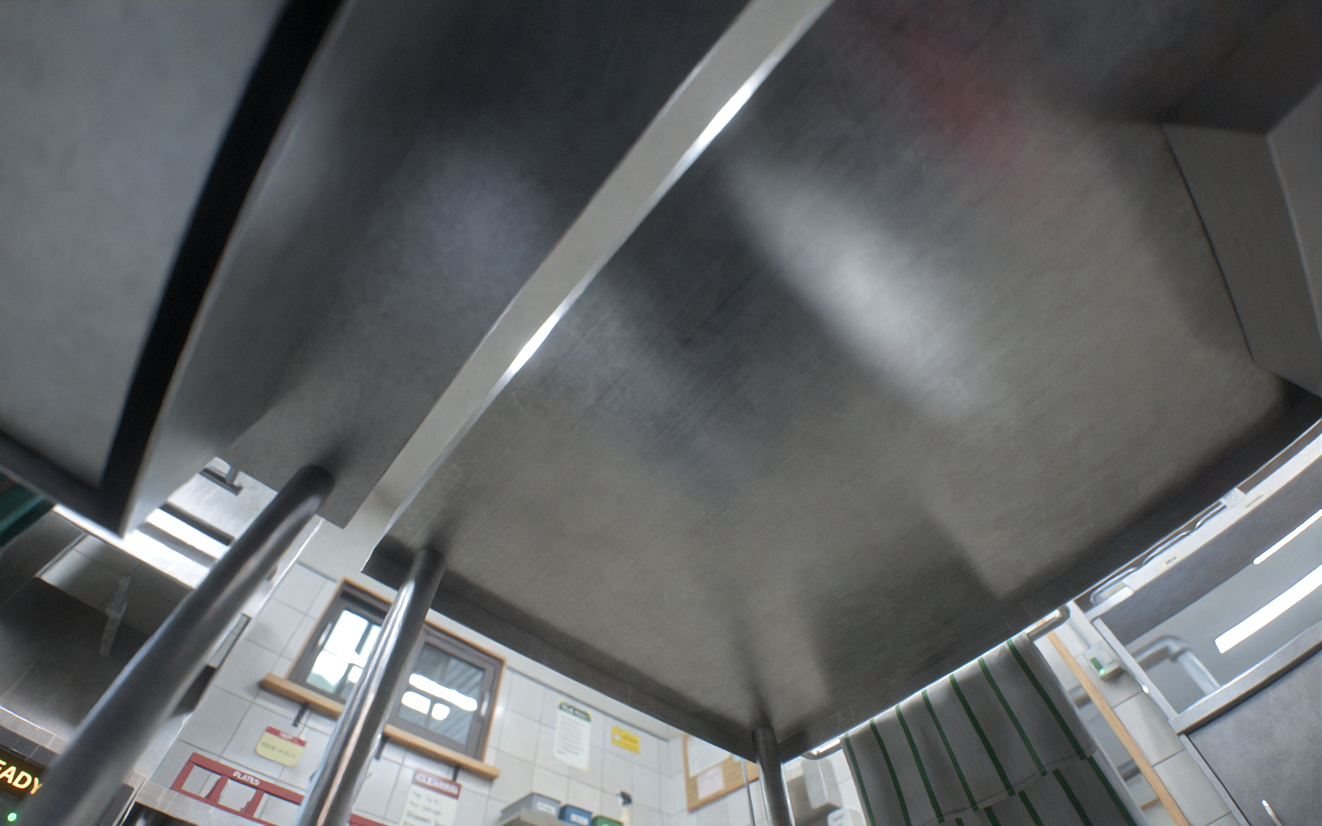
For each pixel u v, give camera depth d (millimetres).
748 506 564
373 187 339
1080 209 408
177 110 213
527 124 352
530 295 2221
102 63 200
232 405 366
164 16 194
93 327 263
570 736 2540
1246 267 397
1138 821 472
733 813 2354
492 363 2378
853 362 479
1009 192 402
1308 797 805
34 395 283
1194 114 346
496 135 355
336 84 210
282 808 1571
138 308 259
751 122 378
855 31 347
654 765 2771
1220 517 1322
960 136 382
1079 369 485
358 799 1745
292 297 338
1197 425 522
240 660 1782
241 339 303
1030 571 630
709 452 527
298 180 239
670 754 2885
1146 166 389
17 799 748
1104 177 395
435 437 2574
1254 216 349
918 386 493
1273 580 3371
